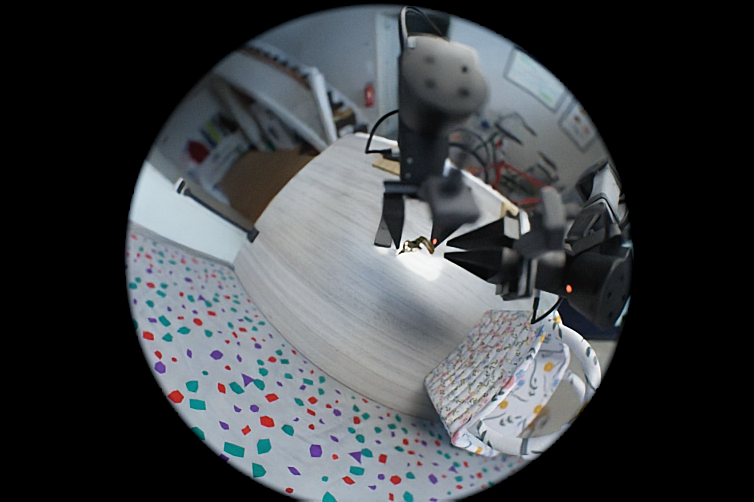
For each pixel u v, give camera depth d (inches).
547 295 13.41
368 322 14.23
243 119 44.25
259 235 17.60
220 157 64.38
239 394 3.65
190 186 12.90
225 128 46.04
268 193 62.57
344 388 11.56
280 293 15.20
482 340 10.44
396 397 11.60
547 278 3.31
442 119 2.33
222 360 4.71
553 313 4.98
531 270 3.46
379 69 29.06
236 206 62.88
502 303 13.96
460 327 13.62
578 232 2.28
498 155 43.84
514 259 4.03
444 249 16.13
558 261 2.93
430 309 14.38
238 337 8.03
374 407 10.35
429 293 14.85
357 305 14.74
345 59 24.59
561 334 3.23
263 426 2.78
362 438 5.60
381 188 18.75
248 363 6.64
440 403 7.23
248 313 12.10
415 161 4.87
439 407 6.96
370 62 25.78
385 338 13.72
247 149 88.15
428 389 10.18
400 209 5.76
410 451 4.85
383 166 19.24
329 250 16.49
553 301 12.93
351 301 14.87
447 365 11.25
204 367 2.89
